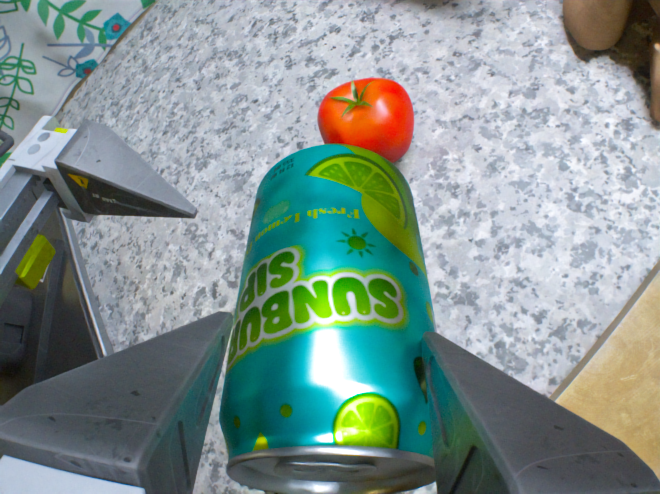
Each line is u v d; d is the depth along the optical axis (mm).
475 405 74
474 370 89
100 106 493
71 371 69
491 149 264
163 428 59
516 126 261
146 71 469
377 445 91
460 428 75
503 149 261
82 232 429
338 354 100
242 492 267
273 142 346
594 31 229
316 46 359
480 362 93
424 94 298
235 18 425
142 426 58
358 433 91
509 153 258
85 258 413
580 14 235
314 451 88
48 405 58
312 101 341
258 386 100
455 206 264
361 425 92
